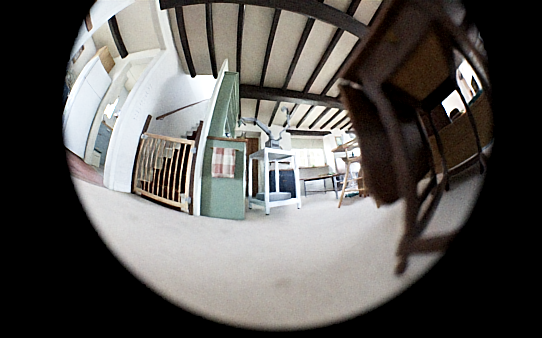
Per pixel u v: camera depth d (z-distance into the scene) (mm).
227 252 350
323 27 1534
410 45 180
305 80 2506
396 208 527
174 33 1323
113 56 1002
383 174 286
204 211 905
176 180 1095
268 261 312
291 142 4340
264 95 2543
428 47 170
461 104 1185
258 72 2278
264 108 3319
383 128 389
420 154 394
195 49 1677
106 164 378
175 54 1567
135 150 852
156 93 1278
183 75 2009
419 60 222
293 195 2771
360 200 1222
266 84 2566
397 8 173
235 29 1518
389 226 350
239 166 1248
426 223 105
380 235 313
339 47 1817
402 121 468
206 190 1026
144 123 1057
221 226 709
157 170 1040
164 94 1485
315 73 2236
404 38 192
